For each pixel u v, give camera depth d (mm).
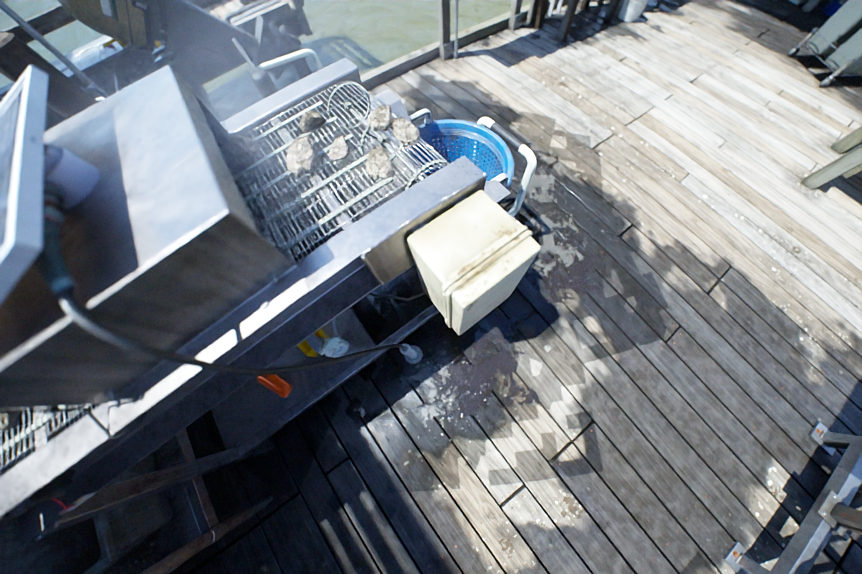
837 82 1911
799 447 1035
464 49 2193
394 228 471
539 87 1953
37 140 268
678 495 1006
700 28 2247
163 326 353
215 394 524
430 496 1068
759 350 1191
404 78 2068
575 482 1055
